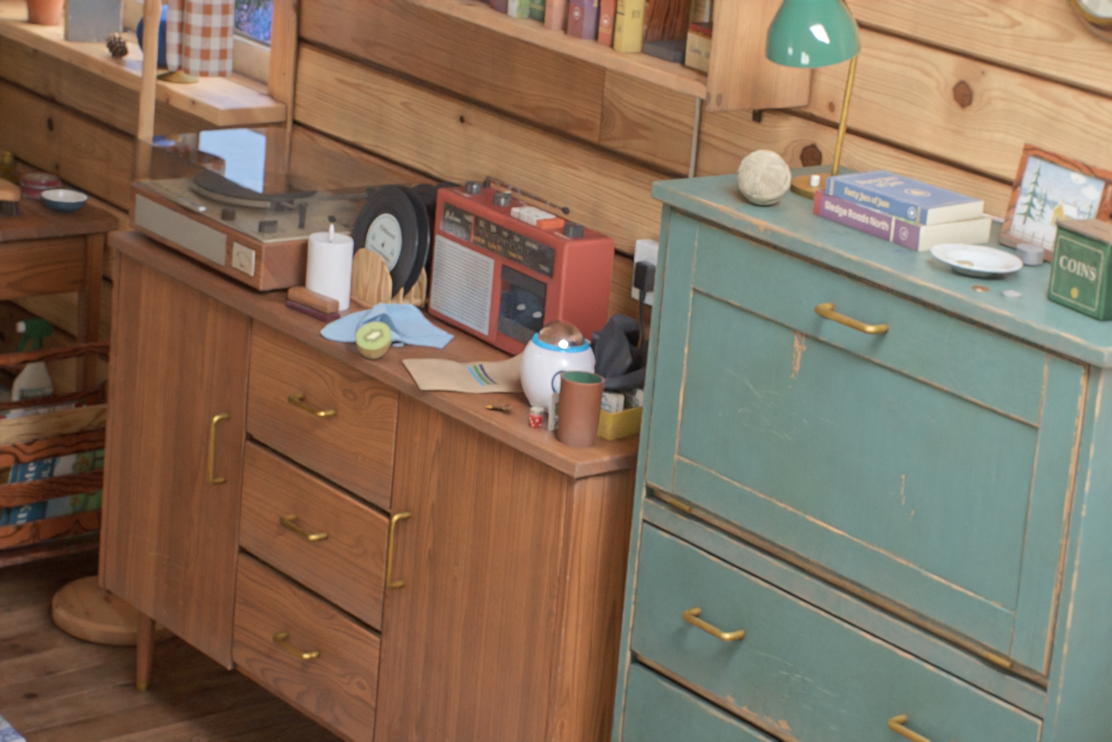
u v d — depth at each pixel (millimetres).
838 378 3693
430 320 4667
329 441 4527
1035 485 3449
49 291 5643
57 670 5171
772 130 4302
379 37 5033
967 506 3541
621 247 4587
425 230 4665
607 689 4218
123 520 5028
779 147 4294
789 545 3784
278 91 5261
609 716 4235
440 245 4631
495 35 4786
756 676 3860
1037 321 3424
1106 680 3520
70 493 5470
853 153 4178
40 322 5702
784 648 3814
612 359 4281
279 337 4609
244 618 4758
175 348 4850
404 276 4651
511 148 4778
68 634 5337
